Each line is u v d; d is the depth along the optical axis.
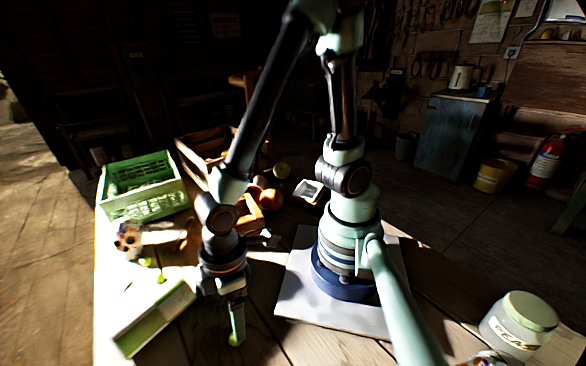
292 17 0.238
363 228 0.436
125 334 0.427
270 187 0.958
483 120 1.898
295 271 0.587
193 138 1.107
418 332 0.139
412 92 2.578
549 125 1.824
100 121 2.713
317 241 0.608
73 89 2.888
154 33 3.124
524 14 1.725
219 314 0.517
